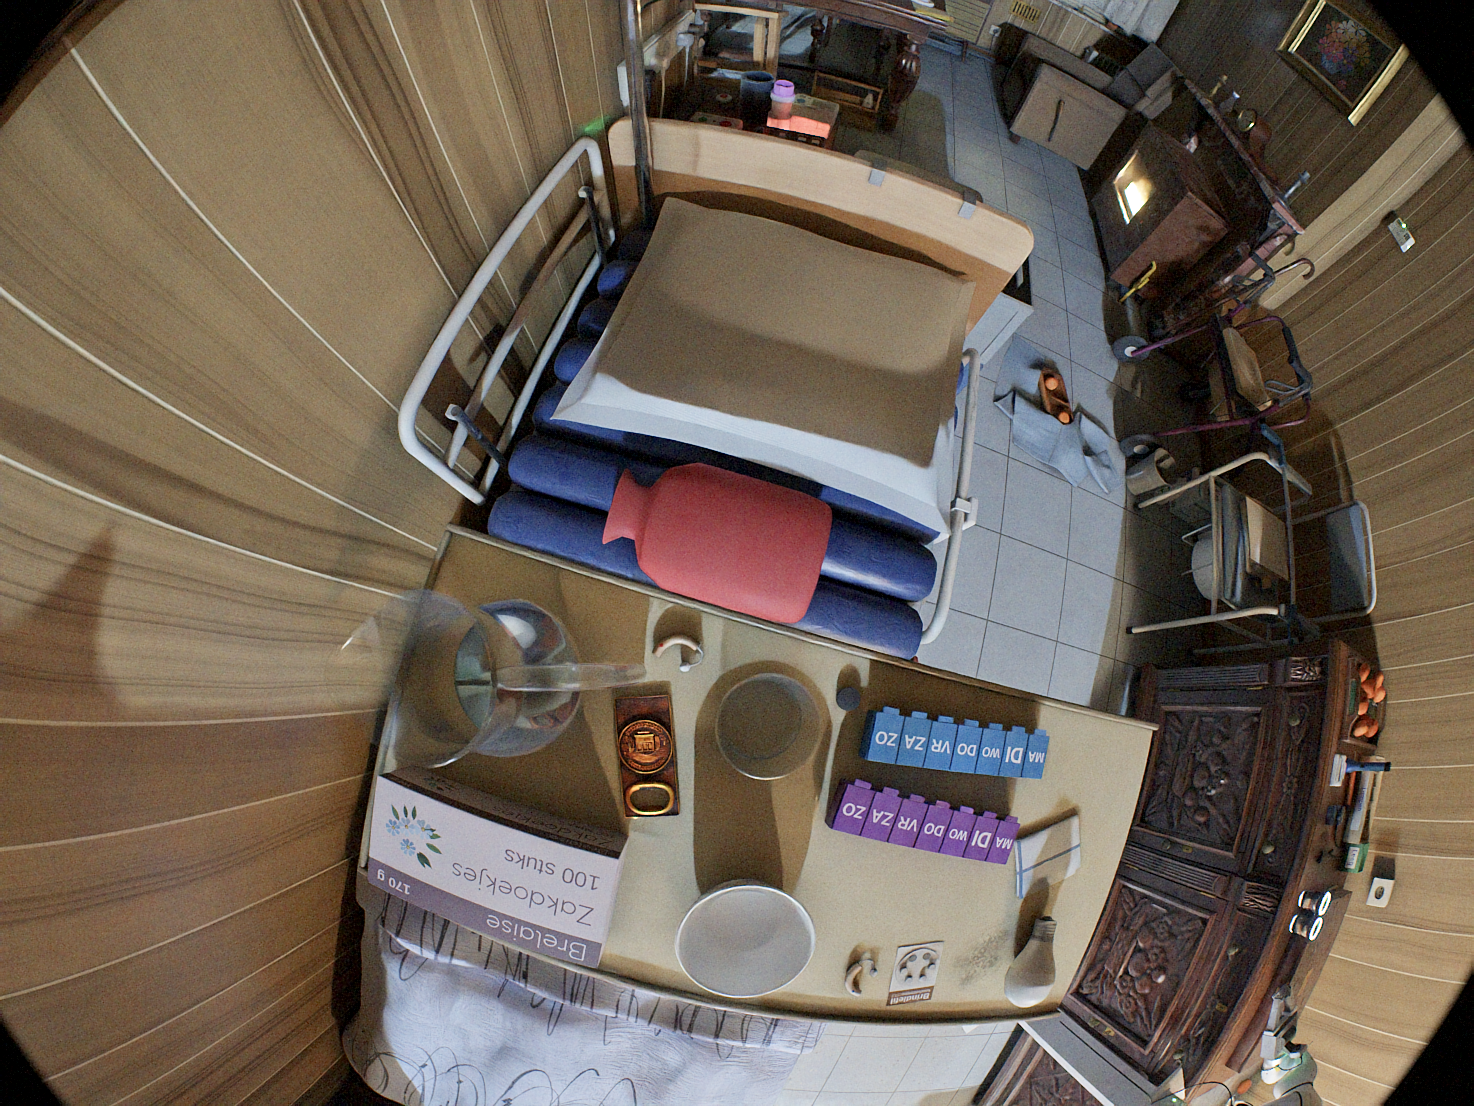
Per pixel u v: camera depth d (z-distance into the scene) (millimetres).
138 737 258
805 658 451
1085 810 425
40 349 103
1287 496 906
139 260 169
